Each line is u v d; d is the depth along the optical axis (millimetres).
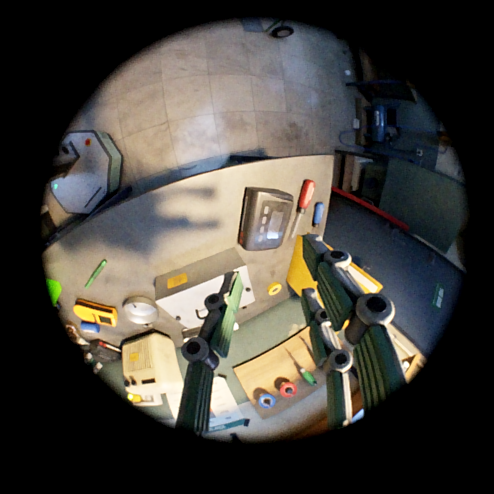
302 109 1050
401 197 970
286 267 540
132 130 593
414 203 856
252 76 731
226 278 108
